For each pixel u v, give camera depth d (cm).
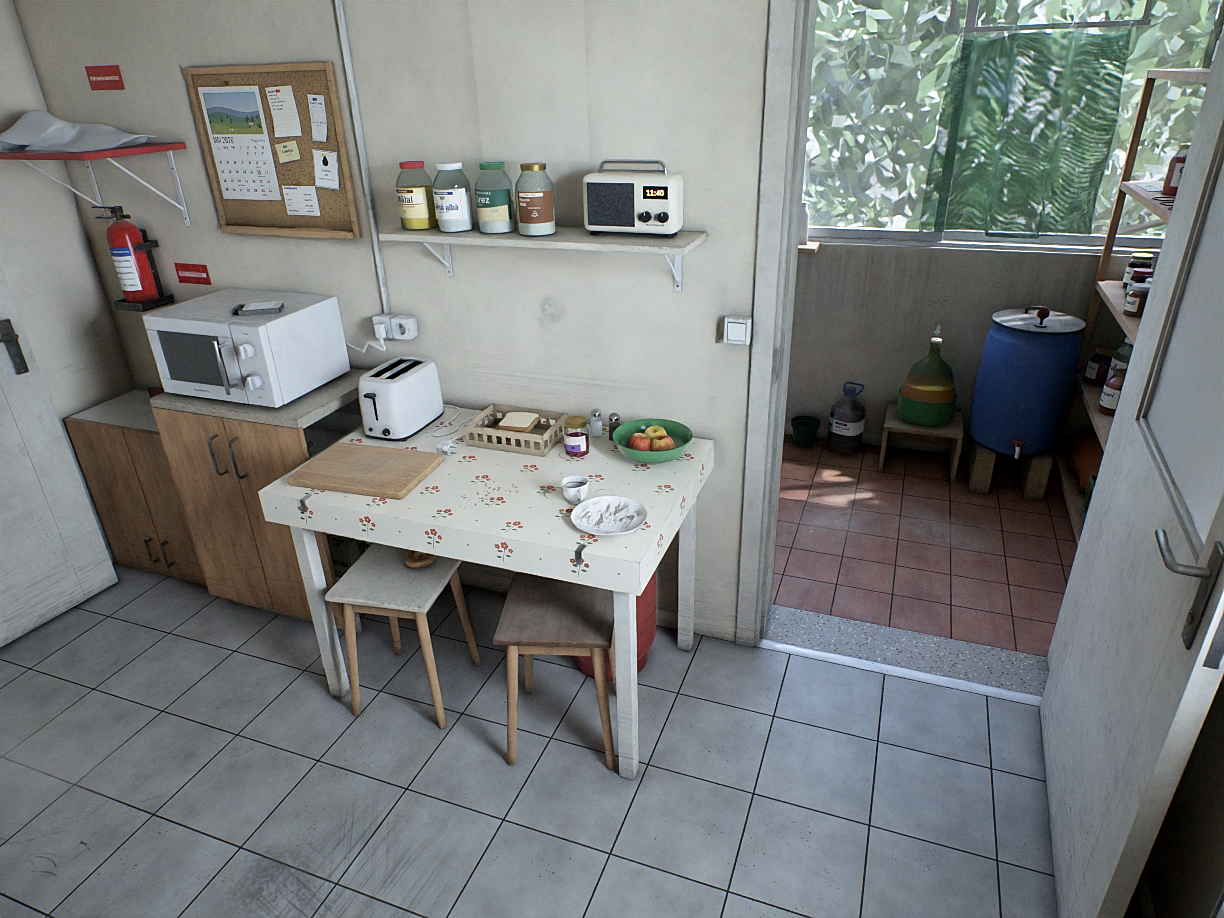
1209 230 156.5
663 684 250.9
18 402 266.6
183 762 227.7
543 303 239.1
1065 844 182.2
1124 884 145.9
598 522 194.8
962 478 368.4
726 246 212.1
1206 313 150.4
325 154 242.3
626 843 199.8
